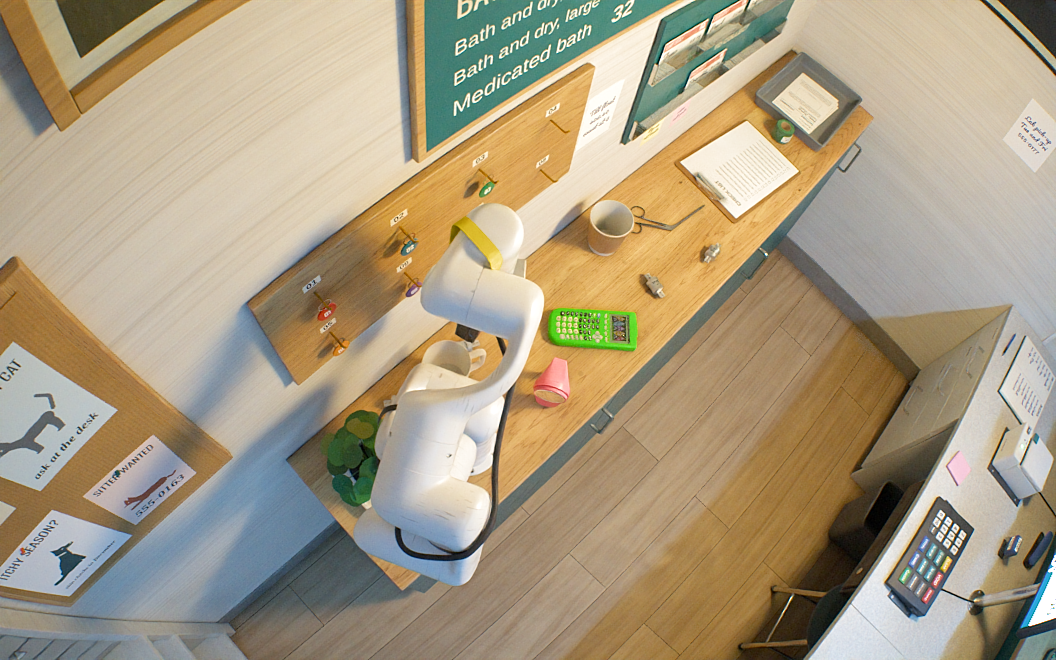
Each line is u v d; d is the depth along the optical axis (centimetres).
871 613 143.6
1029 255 170.8
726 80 172.2
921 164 189.5
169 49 43.5
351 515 130.9
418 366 113.3
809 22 187.9
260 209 72.1
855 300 256.5
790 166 177.9
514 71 88.1
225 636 181.6
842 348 259.4
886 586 146.7
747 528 226.7
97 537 85.6
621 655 205.5
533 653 203.6
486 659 201.4
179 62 47.5
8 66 32.6
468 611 207.6
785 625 212.7
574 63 102.6
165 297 68.7
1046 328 179.0
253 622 197.1
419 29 66.8
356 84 68.8
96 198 50.3
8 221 42.3
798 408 246.9
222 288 76.8
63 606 89.4
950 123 169.5
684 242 164.0
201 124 55.2
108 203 52.0
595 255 160.0
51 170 43.4
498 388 78.8
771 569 221.0
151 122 49.9
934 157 183.2
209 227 67.0
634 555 220.0
